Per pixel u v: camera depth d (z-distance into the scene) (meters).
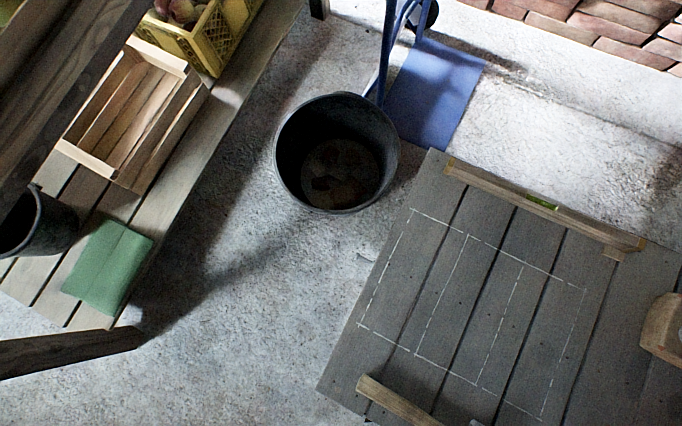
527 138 1.347
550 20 1.385
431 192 0.866
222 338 1.253
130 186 1.152
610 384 0.755
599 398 0.750
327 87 1.441
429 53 1.439
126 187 1.133
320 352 1.225
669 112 1.338
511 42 1.438
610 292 0.793
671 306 0.730
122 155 1.255
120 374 1.246
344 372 0.789
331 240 1.306
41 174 1.265
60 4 0.569
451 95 1.396
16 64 0.551
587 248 0.817
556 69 1.401
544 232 0.830
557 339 0.779
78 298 1.157
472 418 0.755
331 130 1.293
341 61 1.463
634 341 0.770
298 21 1.517
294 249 1.307
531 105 1.375
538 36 1.437
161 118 1.131
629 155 1.311
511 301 0.801
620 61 1.393
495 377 0.770
